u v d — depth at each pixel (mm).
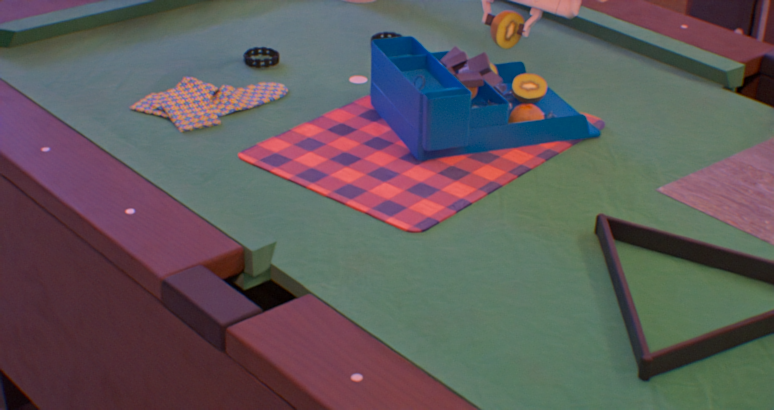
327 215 1862
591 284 1712
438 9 2655
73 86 2255
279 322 1541
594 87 2309
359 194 1914
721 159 2060
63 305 1905
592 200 1924
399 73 2044
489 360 1551
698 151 2084
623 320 1636
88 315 1842
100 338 1832
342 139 2081
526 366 1542
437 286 1698
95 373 1886
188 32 2503
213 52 2413
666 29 2468
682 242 1765
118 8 2510
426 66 2136
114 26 2522
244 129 2115
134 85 2266
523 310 1651
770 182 1989
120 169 1888
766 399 1496
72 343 1922
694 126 2170
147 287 1661
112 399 1864
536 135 2071
